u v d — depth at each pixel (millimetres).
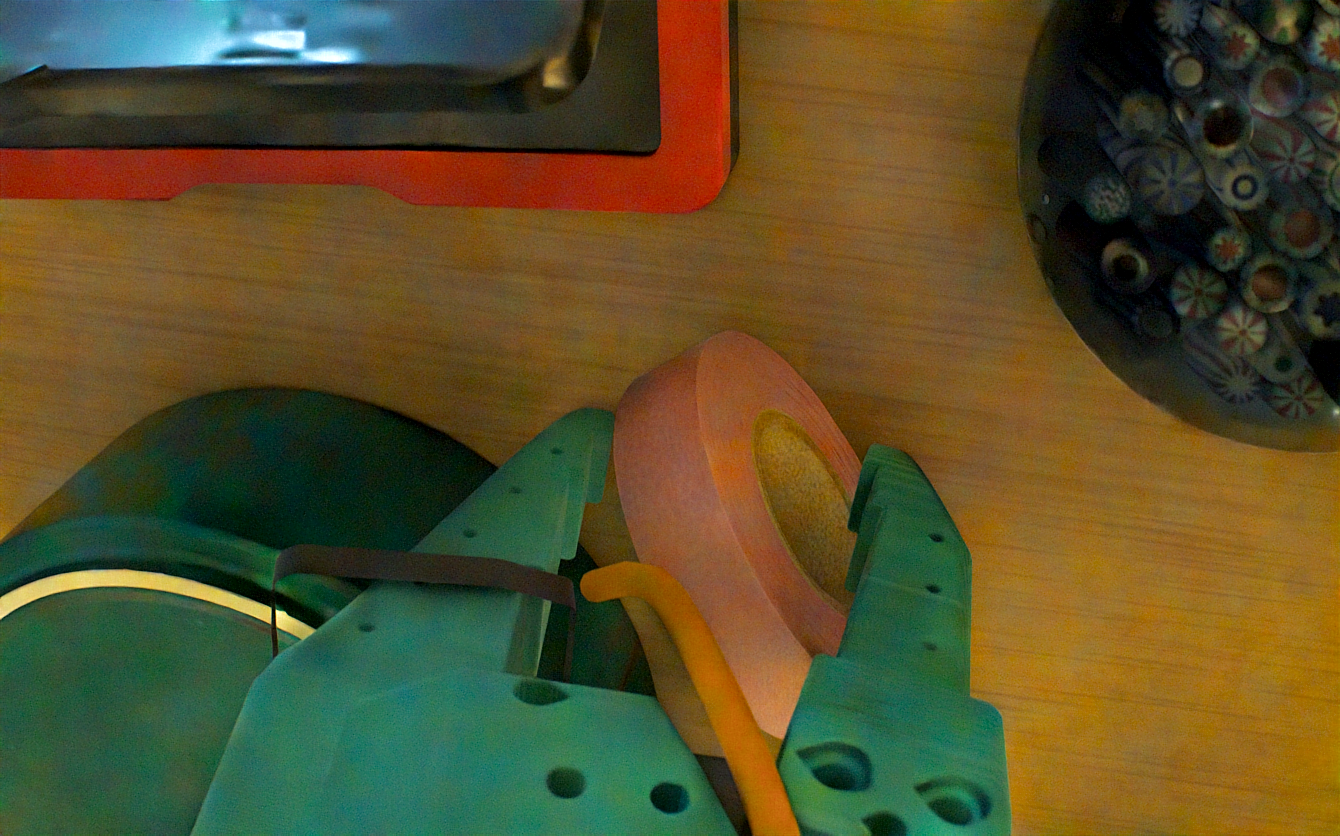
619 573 138
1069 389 200
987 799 111
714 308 207
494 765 108
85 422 242
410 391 224
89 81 121
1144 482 203
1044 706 223
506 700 115
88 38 122
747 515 168
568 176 188
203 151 198
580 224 206
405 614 141
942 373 203
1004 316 197
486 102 116
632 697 118
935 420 207
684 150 183
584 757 110
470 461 223
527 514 159
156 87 120
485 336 217
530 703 121
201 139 199
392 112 119
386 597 143
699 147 183
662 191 186
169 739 205
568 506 171
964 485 210
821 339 205
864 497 181
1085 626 216
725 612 165
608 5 178
